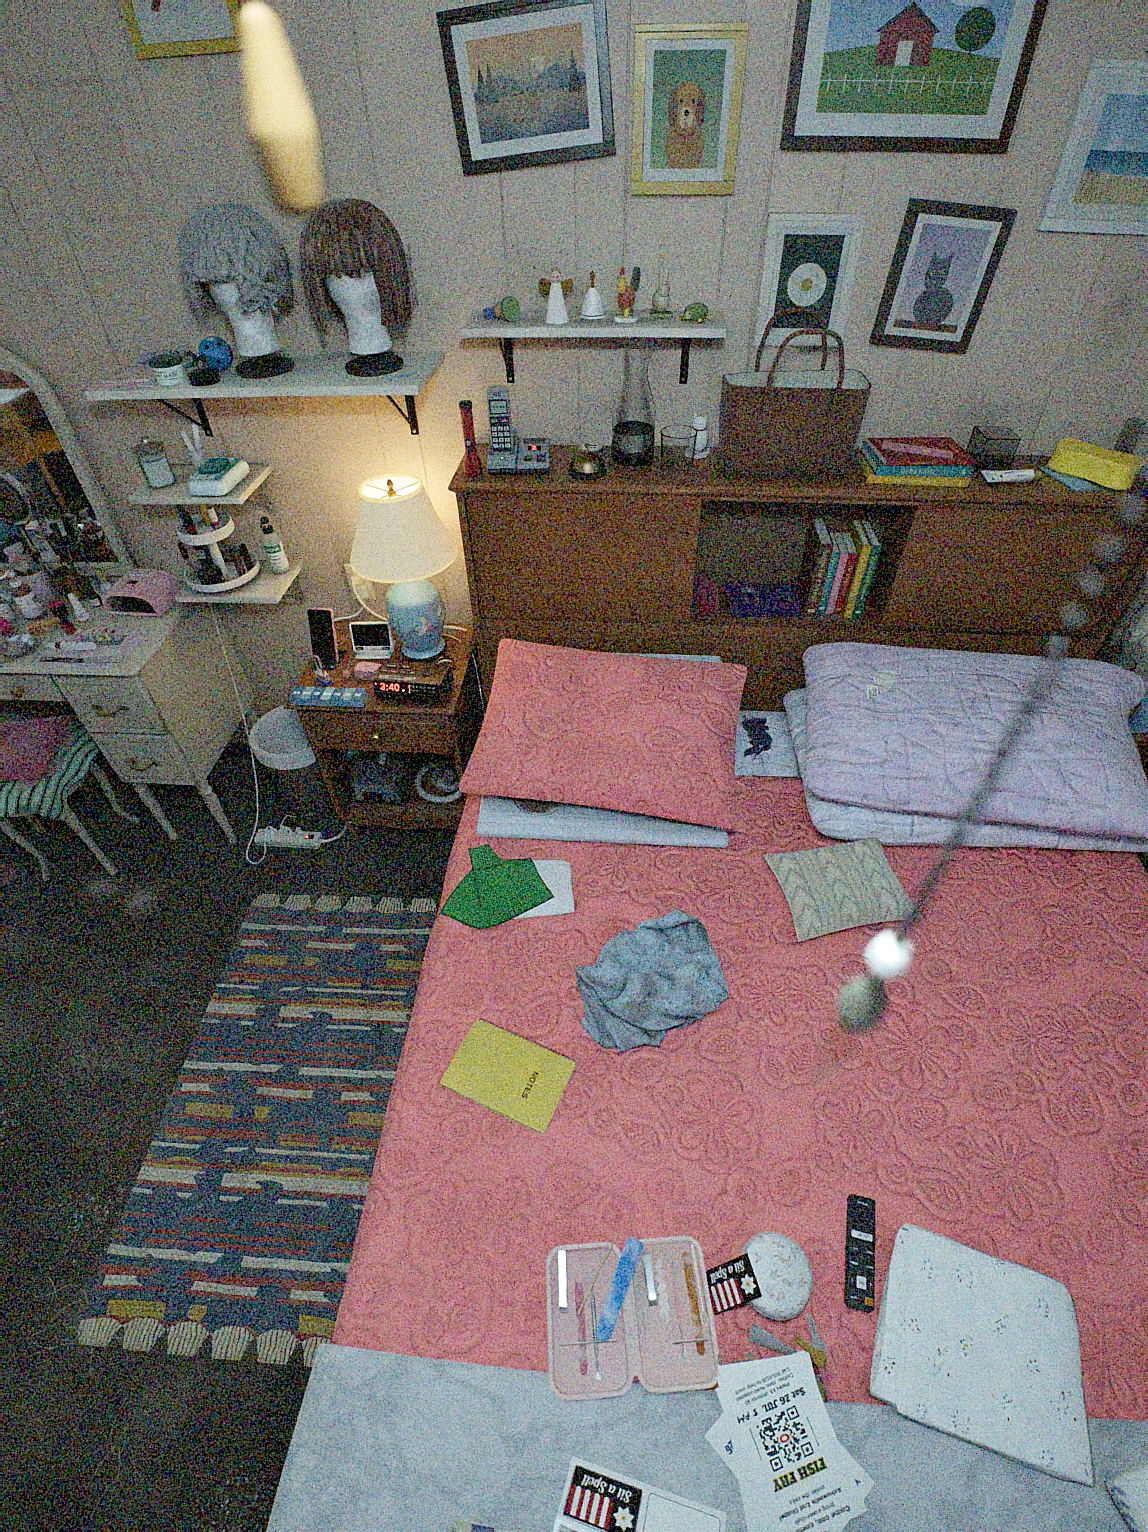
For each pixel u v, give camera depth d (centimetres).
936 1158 111.7
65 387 171.8
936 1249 99.1
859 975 134.8
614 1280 99.5
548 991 133.9
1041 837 148.1
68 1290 146.5
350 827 227.7
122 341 163.4
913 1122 115.7
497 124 129.7
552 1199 109.1
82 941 208.3
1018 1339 91.4
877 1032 126.8
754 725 185.0
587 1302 98.6
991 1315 93.5
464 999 132.5
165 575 198.3
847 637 179.5
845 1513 80.6
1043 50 116.9
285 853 230.7
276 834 231.6
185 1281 147.6
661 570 171.1
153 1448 128.3
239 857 229.9
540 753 156.7
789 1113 117.3
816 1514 80.9
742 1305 98.8
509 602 180.8
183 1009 192.7
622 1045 124.7
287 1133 169.2
